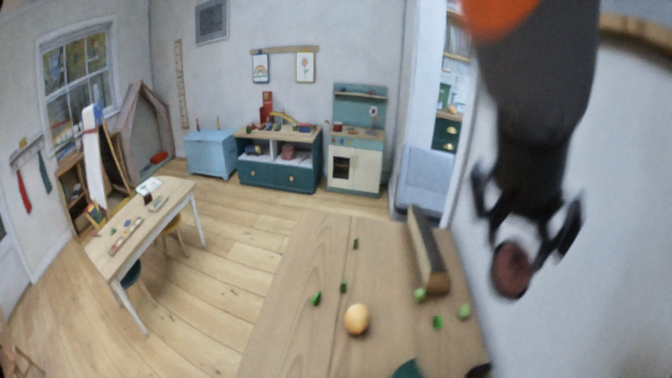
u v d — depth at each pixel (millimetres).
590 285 127
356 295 494
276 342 387
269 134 2213
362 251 610
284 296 478
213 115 2673
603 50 92
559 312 182
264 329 406
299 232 659
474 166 195
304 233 657
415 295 475
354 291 503
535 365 202
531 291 266
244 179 2451
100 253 705
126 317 907
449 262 574
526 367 223
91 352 549
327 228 682
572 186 191
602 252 114
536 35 56
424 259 507
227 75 2426
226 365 941
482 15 76
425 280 493
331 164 2308
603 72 102
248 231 1847
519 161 113
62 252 925
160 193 1269
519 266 171
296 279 521
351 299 485
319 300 478
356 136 2139
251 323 1182
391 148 2482
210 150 2369
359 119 2372
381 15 1941
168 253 1485
